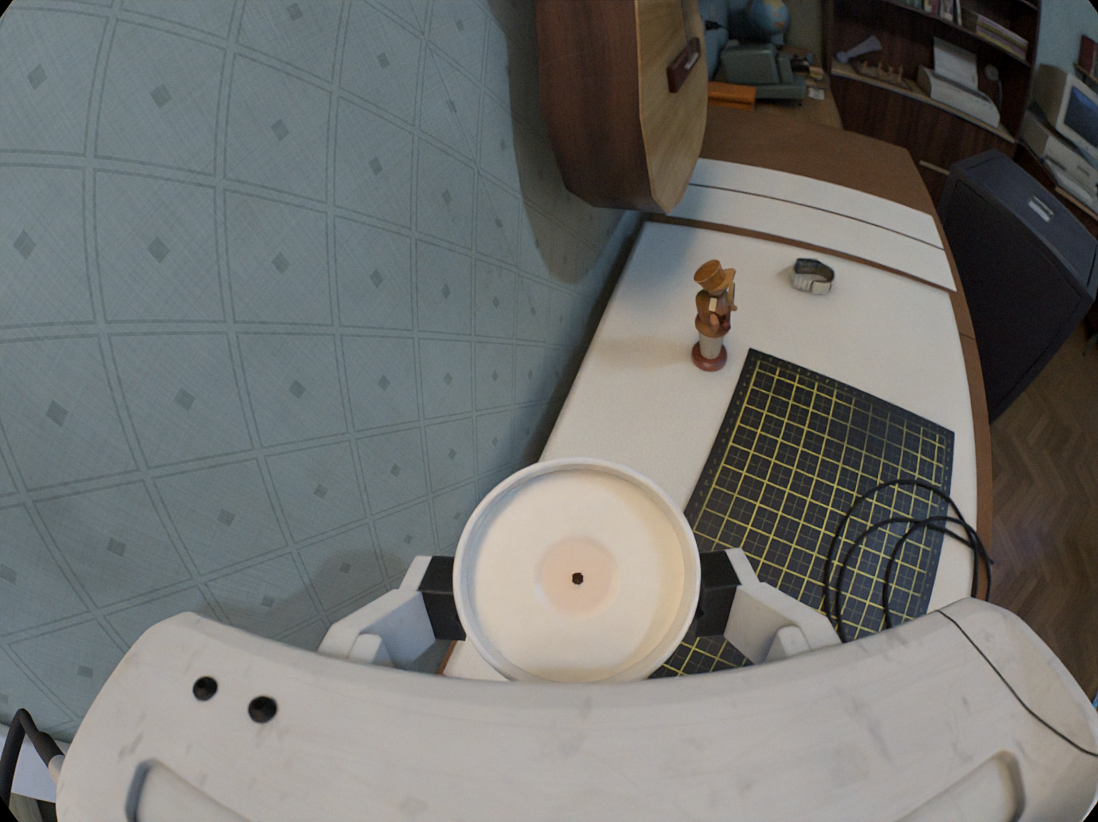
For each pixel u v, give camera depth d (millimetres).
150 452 139
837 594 310
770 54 753
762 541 362
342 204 212
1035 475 790
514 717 52
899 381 398
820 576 327
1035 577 634
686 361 487
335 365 244
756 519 374
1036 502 747
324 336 230
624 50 240
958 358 383
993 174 442
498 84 290
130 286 113
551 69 273
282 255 187
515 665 94
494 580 102
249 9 101
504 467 488
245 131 139
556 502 108
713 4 992
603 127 292
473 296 355
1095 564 470
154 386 137
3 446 58
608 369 507
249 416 194
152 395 136
